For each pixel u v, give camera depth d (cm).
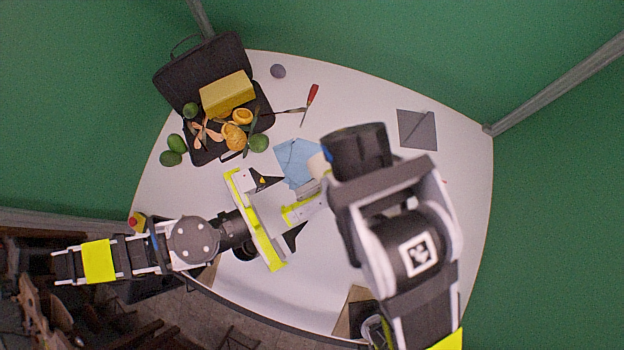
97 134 40.7
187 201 64.8
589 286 14.7
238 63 67.3
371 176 12.8
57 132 26.1
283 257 31.6
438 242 11.3
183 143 66.5
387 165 16.5
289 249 31.5
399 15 45.6
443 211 12.4
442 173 67.0
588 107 21.8
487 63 44.7
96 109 37.5
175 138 63.3
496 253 51.5
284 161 67.3
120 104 46.4
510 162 56.6
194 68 58.6
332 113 72.3
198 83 64.8
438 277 11.7
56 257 15.1
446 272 11.8
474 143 70.2
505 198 55.6
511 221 49.2
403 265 11.1
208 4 56.2
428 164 13.1
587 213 20.7
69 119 29.0
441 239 12.8
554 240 29.1
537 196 39.8
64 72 22.7
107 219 51.1
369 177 12.7
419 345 12.1
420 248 11.3
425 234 11.6
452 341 12.0
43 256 99.9
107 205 50.6
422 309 12.1
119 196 56.3
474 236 61.0
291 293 57.9
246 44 79.0
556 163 33.7
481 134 71.3
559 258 25.7
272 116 70.2
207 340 121.3
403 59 62.3
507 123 58.0
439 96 71.3
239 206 30.2
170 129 72.0
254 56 80.3
